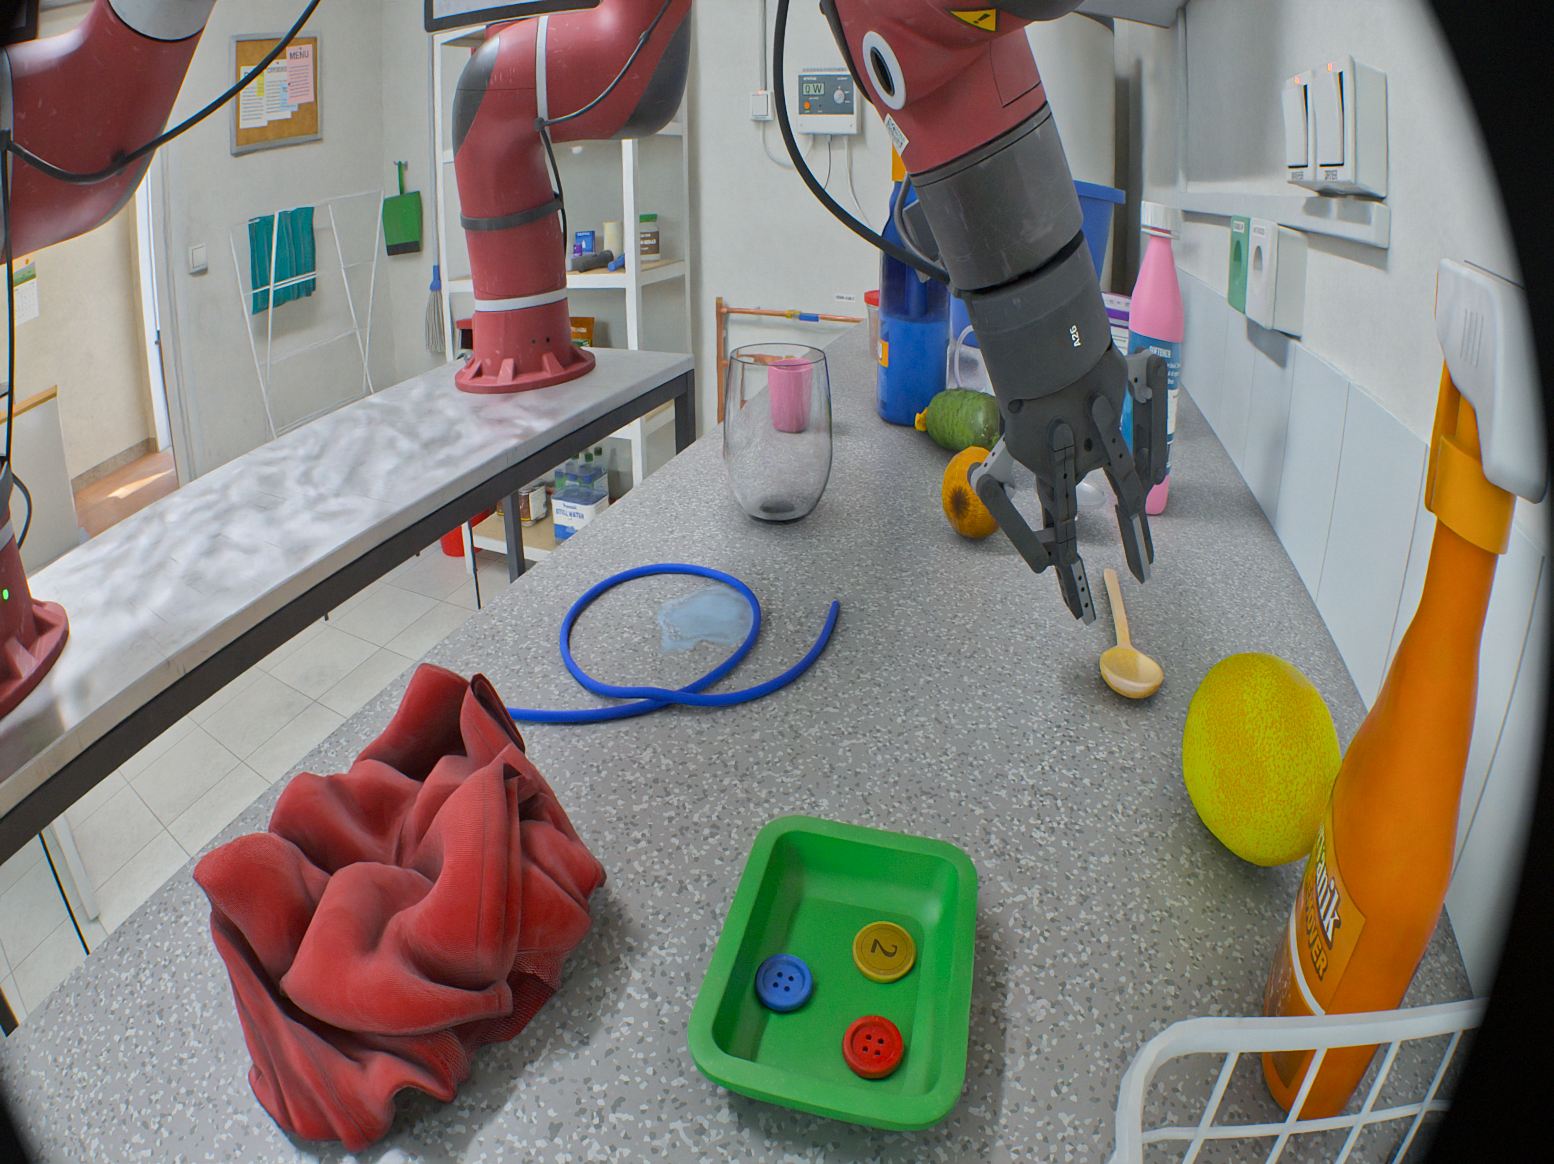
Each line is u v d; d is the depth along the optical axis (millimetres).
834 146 2318
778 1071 207
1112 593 478
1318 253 495
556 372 980
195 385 2352
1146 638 447
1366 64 318
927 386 804
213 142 2208
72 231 376
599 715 395
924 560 549
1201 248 999
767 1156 206
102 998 211
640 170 2620
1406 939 138
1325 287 482
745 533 594
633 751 377
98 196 379
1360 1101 166
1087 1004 239
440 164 2429
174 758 1875
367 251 3115
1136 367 375
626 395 951
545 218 954
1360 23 338
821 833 293
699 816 338
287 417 2829
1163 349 570
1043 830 317
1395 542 331
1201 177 978
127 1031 203
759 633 470
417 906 233
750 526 605
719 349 2643
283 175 2578
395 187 3113
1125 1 1077
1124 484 389
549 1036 242
